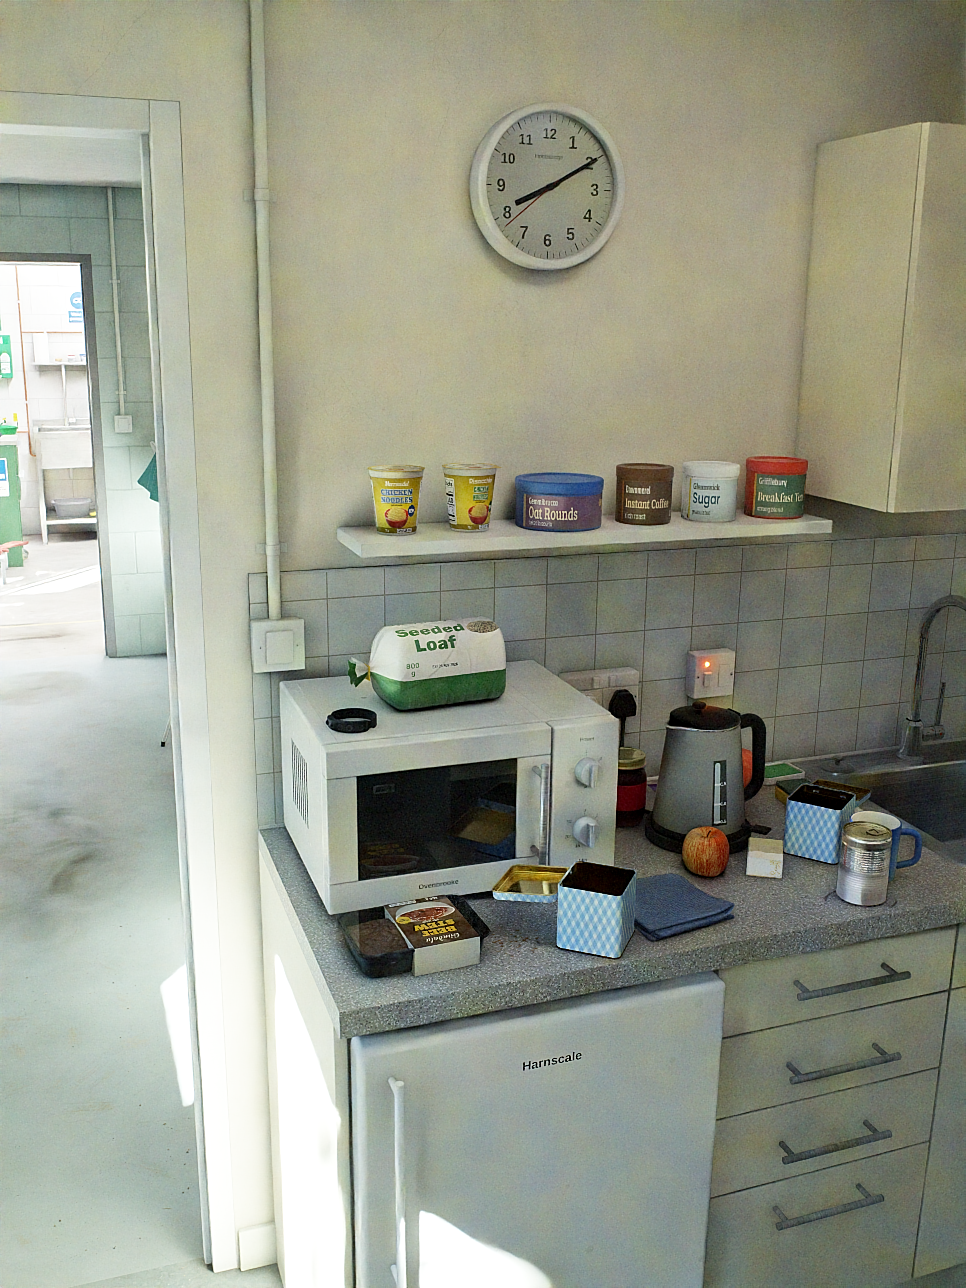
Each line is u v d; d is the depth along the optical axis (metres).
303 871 1.940
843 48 2.124
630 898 1.708
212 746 2.048
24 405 9.937
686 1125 1.787
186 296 1.860
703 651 2.302
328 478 2.004
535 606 2.176
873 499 2.079
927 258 1.936
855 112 2.162
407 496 1.924
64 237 5.938
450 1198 1.675
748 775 2.263
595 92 1.996
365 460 2.017
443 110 1.921
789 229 2.174
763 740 2.097
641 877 1.932
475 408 2.059
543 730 1.811
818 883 1.916
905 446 2.009
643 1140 1.766
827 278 2.152
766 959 1.760
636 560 2.222
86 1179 2.552
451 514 1.988
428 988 1.602
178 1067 2.944
